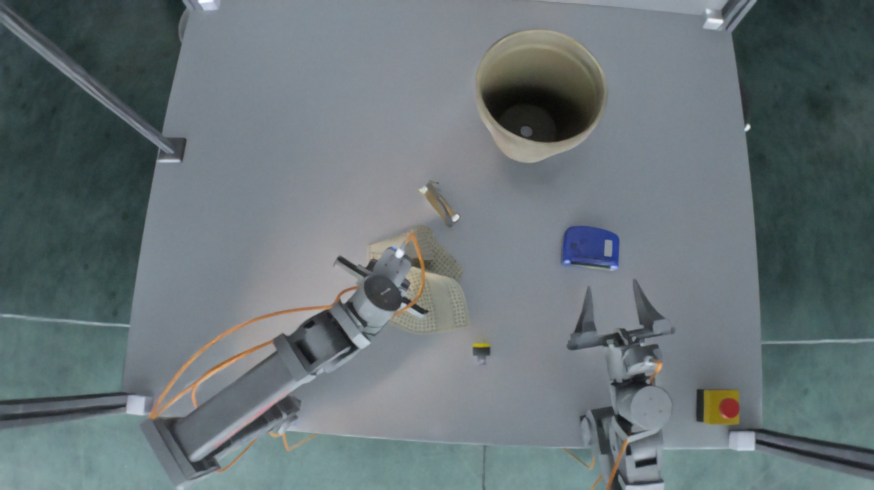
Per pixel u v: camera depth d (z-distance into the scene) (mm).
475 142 1143
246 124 1171
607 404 1016
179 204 1135
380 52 1199
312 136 1159
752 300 1049
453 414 1022
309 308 684
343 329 724
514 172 1126
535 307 1062
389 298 713
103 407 940
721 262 1069
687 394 1013
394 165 1137
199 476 626
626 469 738
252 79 1196
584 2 1206
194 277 1098
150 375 1055
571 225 1097
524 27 1203
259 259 1102
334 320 728
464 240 1097
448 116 1158
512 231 1098
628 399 711
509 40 969
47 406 772
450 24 1210
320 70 1194
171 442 604
